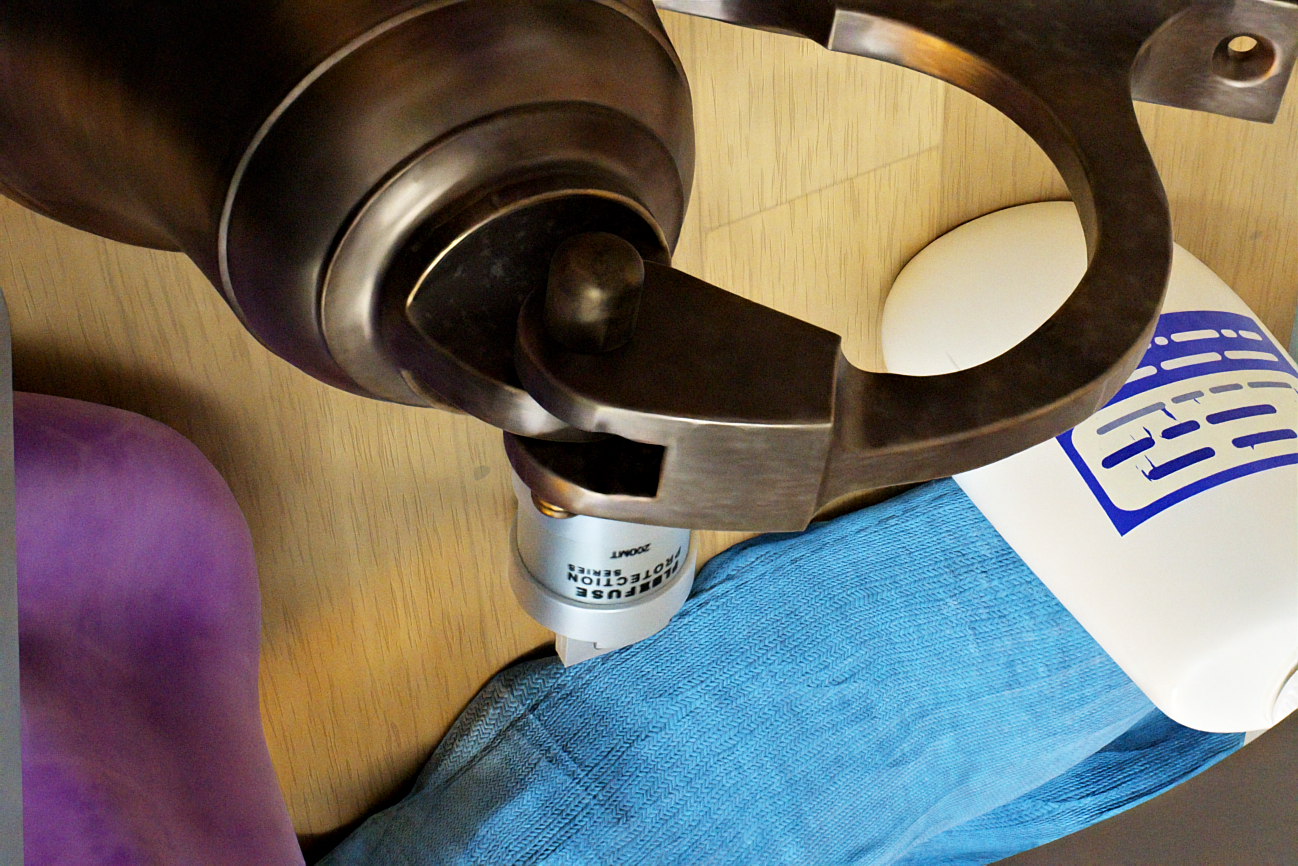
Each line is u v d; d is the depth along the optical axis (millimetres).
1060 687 435
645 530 360
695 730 405
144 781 291
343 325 242
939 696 427
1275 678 348
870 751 421
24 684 288
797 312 395
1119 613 349
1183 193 428
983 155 395
